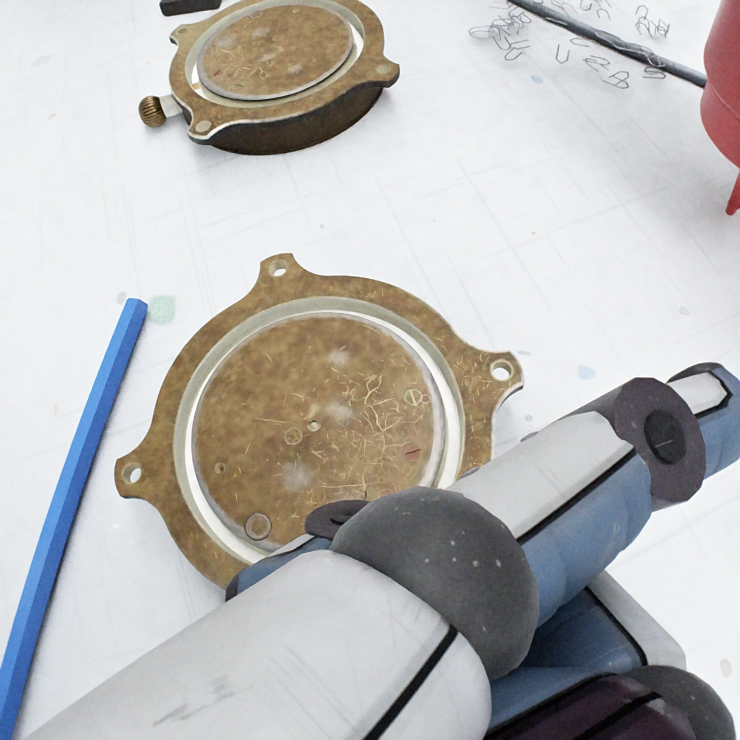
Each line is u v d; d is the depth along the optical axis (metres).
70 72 0.244
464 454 0.124
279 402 0.134
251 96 0.191
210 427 0.133
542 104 0.198
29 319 0.176
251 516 0.121
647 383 0.060
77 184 0.204
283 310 0.150
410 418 0.129
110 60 0.243
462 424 0.127
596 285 0.160
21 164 0.215
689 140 0.183
